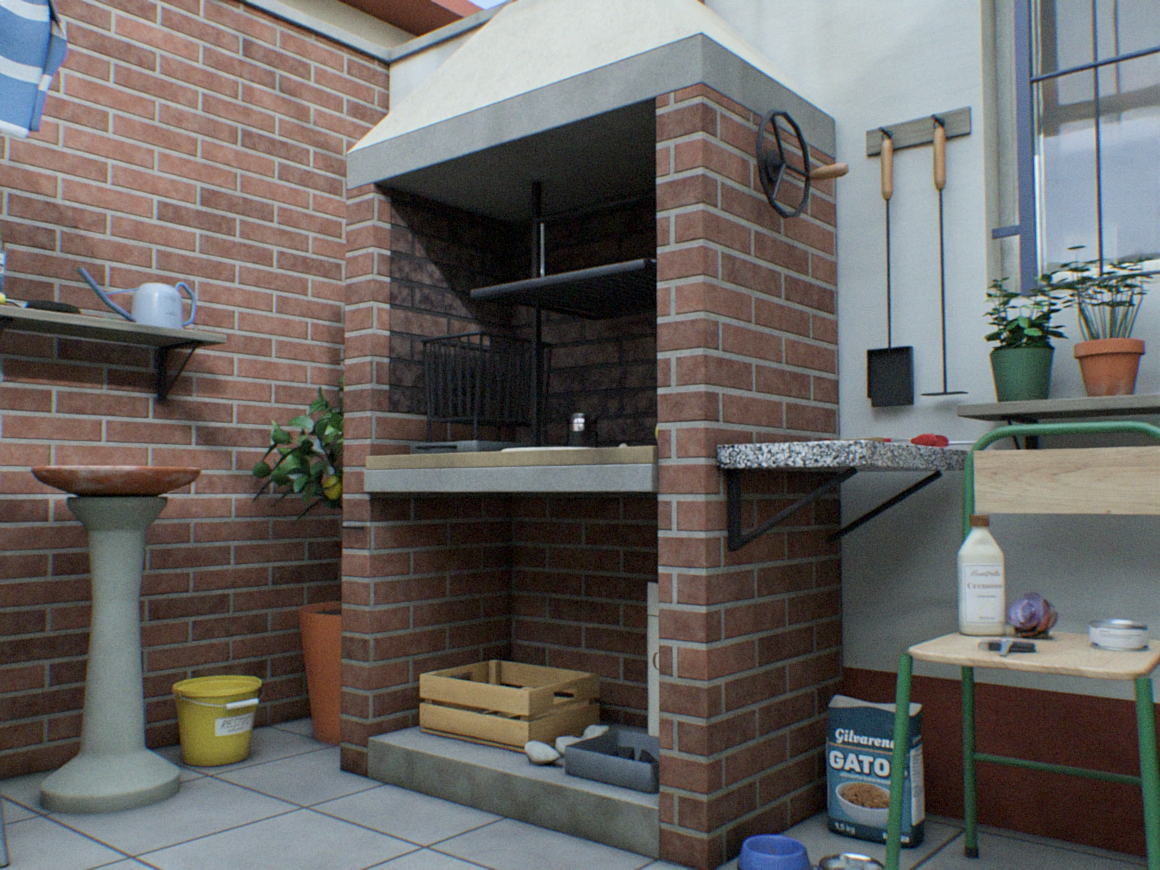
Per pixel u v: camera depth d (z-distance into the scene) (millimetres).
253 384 3055
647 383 2637
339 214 3325
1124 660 1524
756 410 2069
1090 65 2108
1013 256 2255
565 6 2407
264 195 3107
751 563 2033
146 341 2715
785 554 2145
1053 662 1506
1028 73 2182
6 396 2514
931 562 2245
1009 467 1938
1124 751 1987
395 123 2580
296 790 2400
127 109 2779
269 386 3098
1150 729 1416
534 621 2860
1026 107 2182
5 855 1916
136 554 2377
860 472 2359
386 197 2609
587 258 2783
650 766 2036
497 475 2227
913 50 2317
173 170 2878
